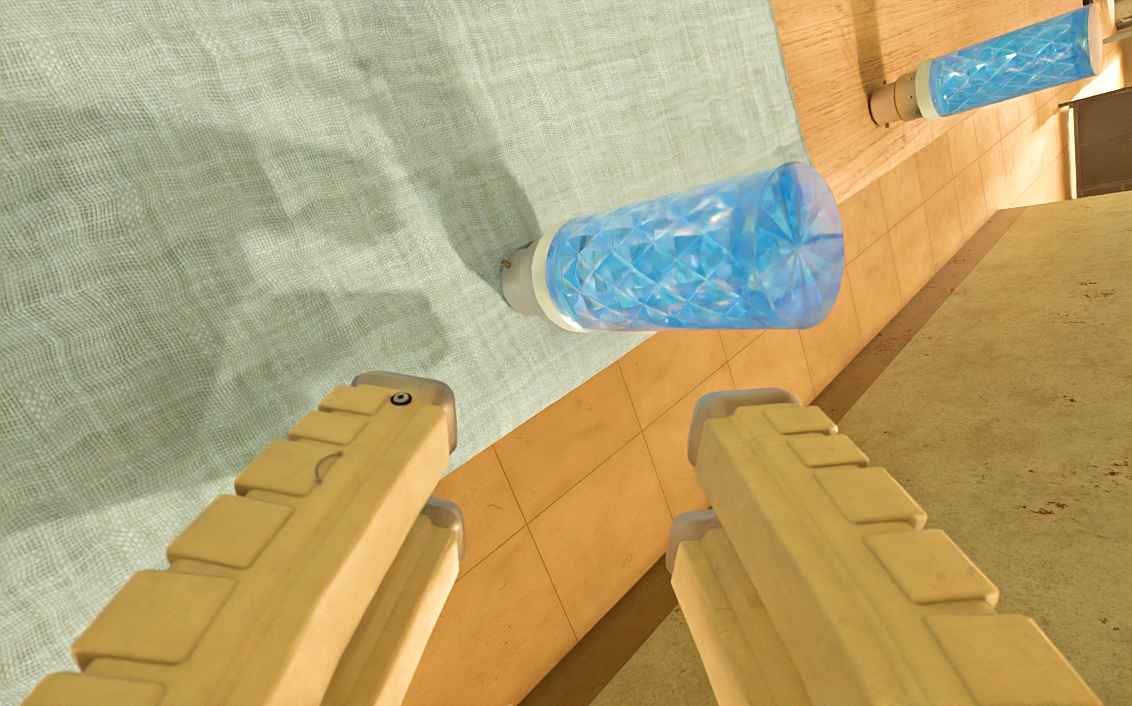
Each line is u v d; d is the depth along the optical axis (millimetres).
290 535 67
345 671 82
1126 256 2090
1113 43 4959
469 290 167
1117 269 2024
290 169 137
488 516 1158
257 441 132
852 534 69
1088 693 53
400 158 154
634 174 208
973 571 64
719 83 238
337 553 66
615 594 1375
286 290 136
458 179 165
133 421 119
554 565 1262
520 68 178
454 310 164
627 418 1396
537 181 182
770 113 261
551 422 1254
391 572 97
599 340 195
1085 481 1222
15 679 106
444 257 162
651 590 1374
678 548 106
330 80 143
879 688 54
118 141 117
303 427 84
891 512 72
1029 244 2505
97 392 115
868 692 54
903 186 2358
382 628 89
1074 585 1020
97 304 115
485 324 170
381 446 82
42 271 110
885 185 2255
